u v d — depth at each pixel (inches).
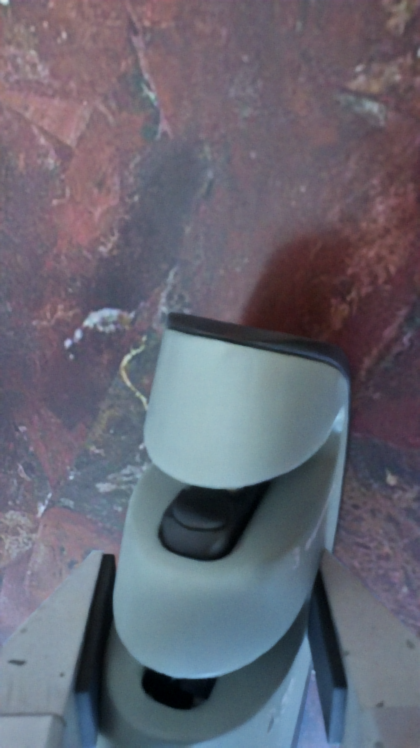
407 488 4.63
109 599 4.03
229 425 2.94
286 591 3.40
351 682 3.24
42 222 5.01
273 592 3.30
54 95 4.58
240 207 4.36
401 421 4.47
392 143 3.86
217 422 2.94
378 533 4.86
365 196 4.02
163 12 4.09
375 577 5.01
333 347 3.33
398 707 2.99
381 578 4.99
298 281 4.39
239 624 3.20
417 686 3.19
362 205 4.05
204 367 2.92
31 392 5.69
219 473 2.98
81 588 3.91
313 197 4.15
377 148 3.90
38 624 3.63
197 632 3.14
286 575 3.36
